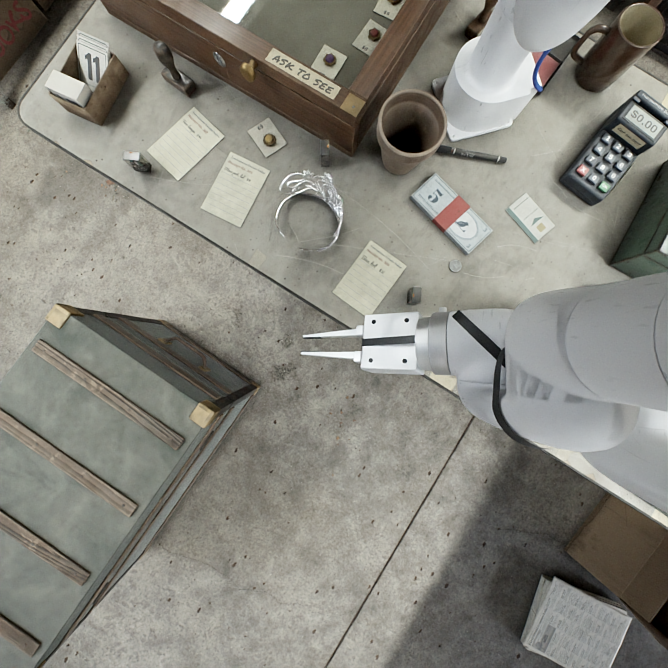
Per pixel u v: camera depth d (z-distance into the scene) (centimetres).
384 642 122.7
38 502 74.6
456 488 126.6
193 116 57.0
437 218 55.6
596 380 17.7
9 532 73.4
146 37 57.9
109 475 75.2
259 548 123.9
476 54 47.6
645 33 52.4
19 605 73.1
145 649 121.0
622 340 15.5
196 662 121.0
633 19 52.1
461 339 31.5
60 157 131.7
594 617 120.2
